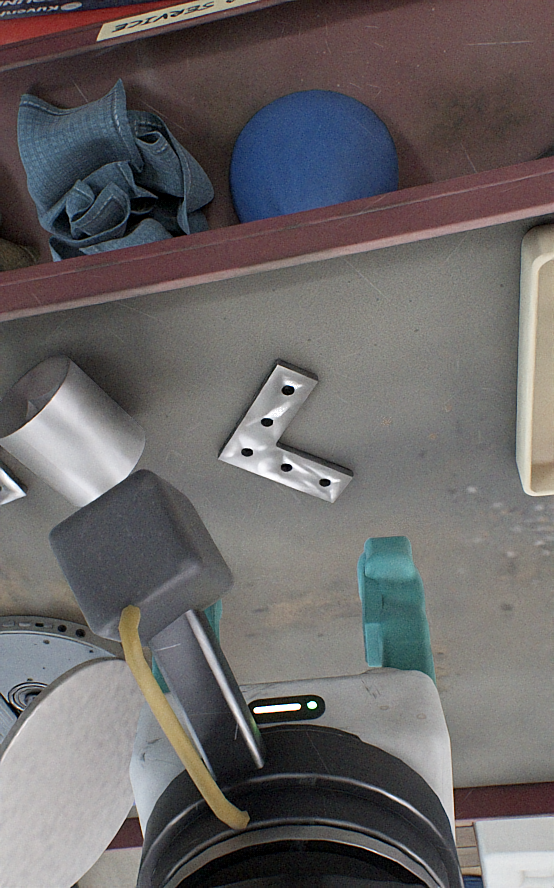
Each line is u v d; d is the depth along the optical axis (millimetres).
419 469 419
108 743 505
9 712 545
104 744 502
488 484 424
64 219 650
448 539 450
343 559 463
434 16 575
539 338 365
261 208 608
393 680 220
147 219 628
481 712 551
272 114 602
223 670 180
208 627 180
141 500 166
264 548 459
